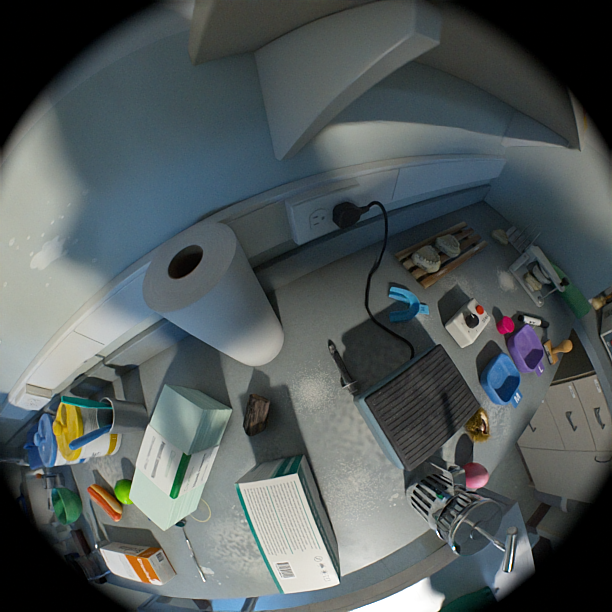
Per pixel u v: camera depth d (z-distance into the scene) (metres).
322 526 0.168
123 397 0.326
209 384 0.333
